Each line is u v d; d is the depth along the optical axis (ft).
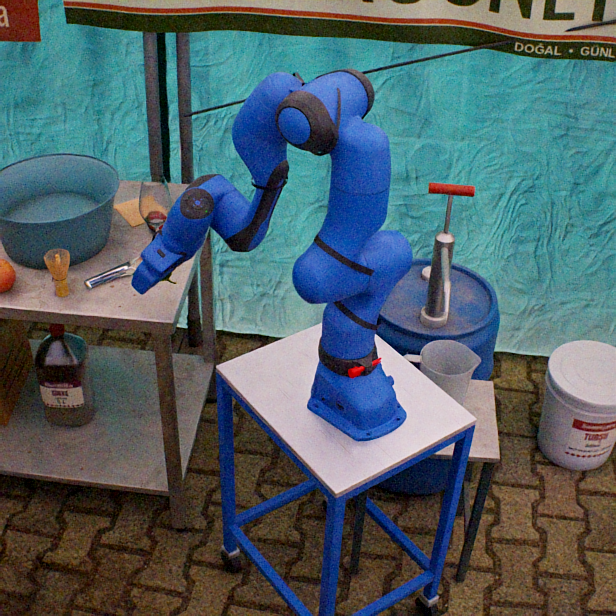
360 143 5.194
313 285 5.586
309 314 10.547
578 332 10.277
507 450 9.452
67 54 8.895
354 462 5.946
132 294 7.095
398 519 8.668
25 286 7.137
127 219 7.974
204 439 9.472
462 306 8.101
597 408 8.608
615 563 8.209
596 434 8.839
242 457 9.285
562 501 8.866
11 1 8.282
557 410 8.937
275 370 6.674
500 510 8.774
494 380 10.367
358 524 7.687
